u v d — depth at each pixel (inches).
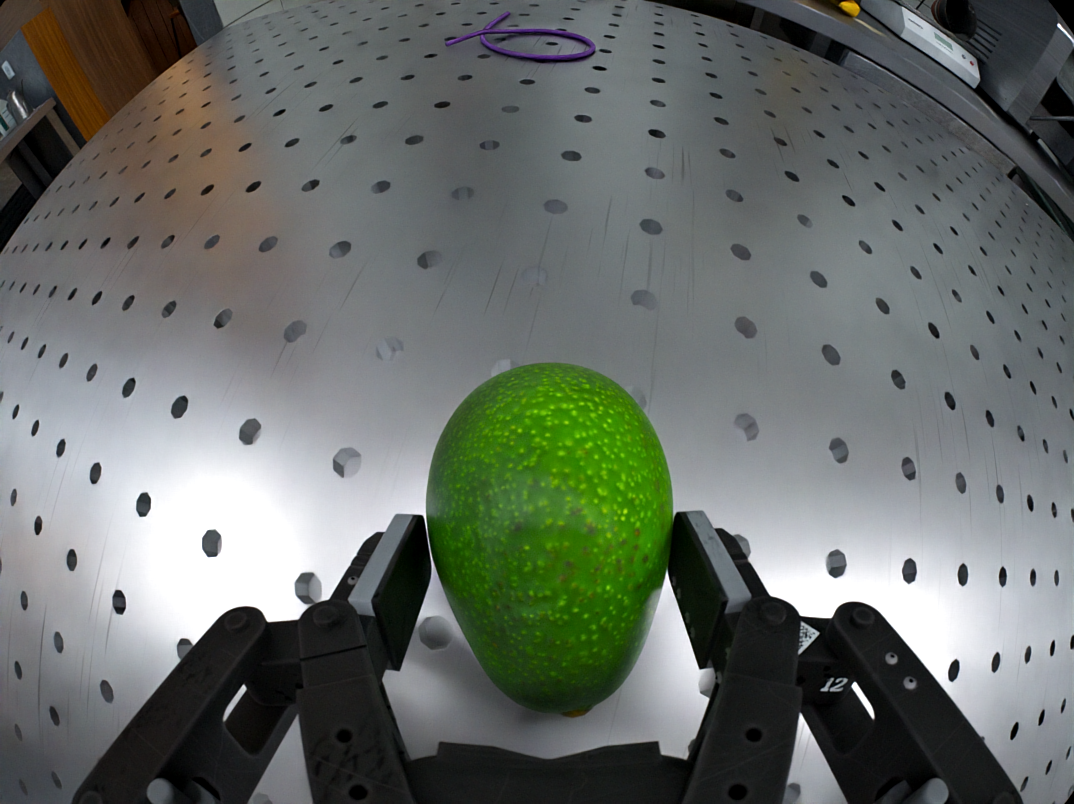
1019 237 10.81
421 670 5.23
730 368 7.08
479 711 5.03
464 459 3.92
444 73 11.26
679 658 5.31
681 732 4.86
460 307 7.45
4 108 18.02
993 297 8.59
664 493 3.97
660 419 6.70
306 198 8.75
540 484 3.54
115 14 23.45
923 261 8.74
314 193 8.81
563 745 4.84
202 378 6.90
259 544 5.81
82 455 6.18
